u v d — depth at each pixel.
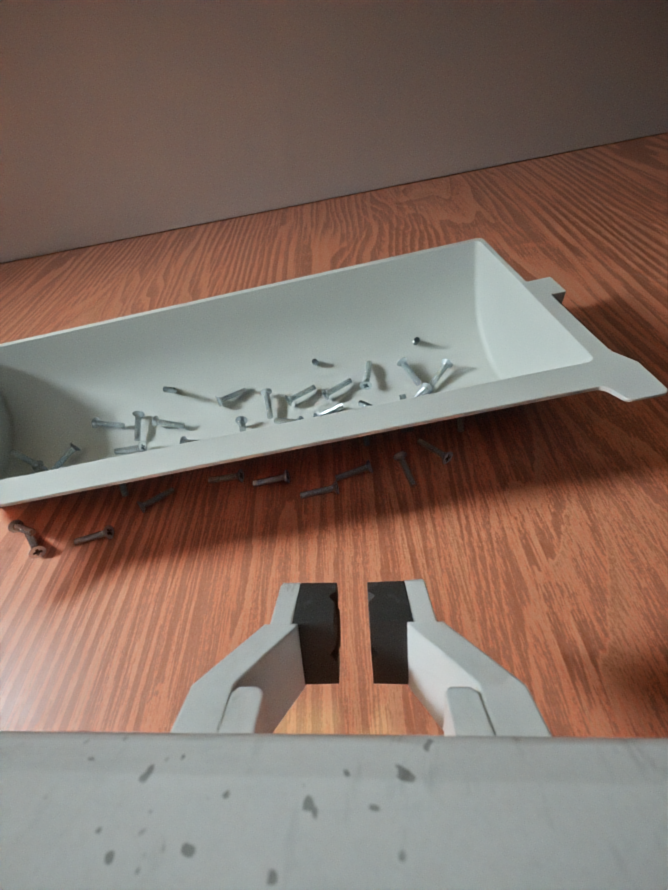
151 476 0.147
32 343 0.238
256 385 0.248
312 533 0.183
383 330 0.243
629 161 0.421
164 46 0.407
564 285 0.284
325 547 0.177
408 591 0.090
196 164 0.485
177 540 0.194
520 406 0.213
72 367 0.247
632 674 0.127
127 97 0.437
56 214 0.529
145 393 0.253
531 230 0.352
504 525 0.169
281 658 0.079
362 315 0.240
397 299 0.236
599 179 0.403
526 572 0.155
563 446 0.191
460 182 0.469
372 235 0.408
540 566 0.155
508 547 0.162
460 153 0.476
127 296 0.413
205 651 0.156
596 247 0.312
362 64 0.416
